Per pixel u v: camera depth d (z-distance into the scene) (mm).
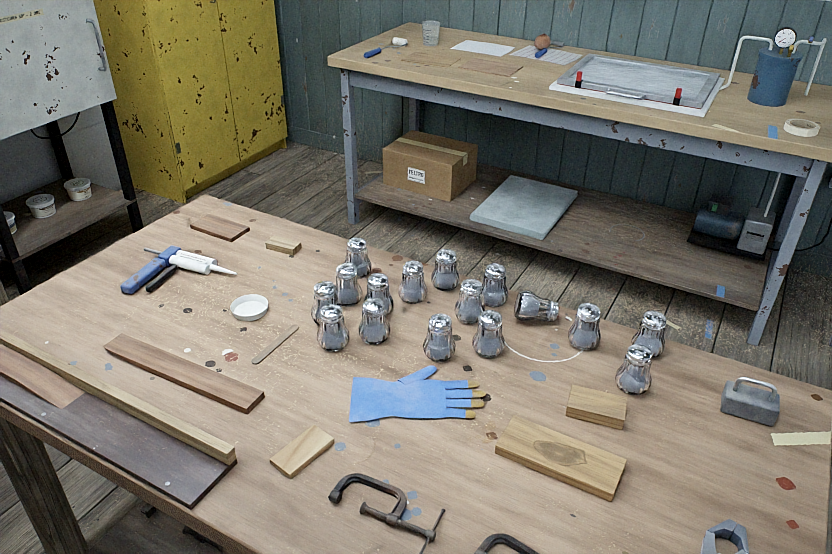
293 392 1245
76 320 1415
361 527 1008
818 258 3151
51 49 2667
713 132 2387
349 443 1144
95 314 1433
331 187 3893
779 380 1290
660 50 3056
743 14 2827
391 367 1306
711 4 2871
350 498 1051
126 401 1165
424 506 1041
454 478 1086
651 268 2892
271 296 1496
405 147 3442
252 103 3928
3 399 1204
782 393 1260
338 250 1661
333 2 3777
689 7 2914
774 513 1039
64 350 1335
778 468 1112
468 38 3331
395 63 2967
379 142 4095
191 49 3419
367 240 3403
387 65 2940
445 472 1096
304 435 1142
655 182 3366
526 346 1364
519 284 3095
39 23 2596
